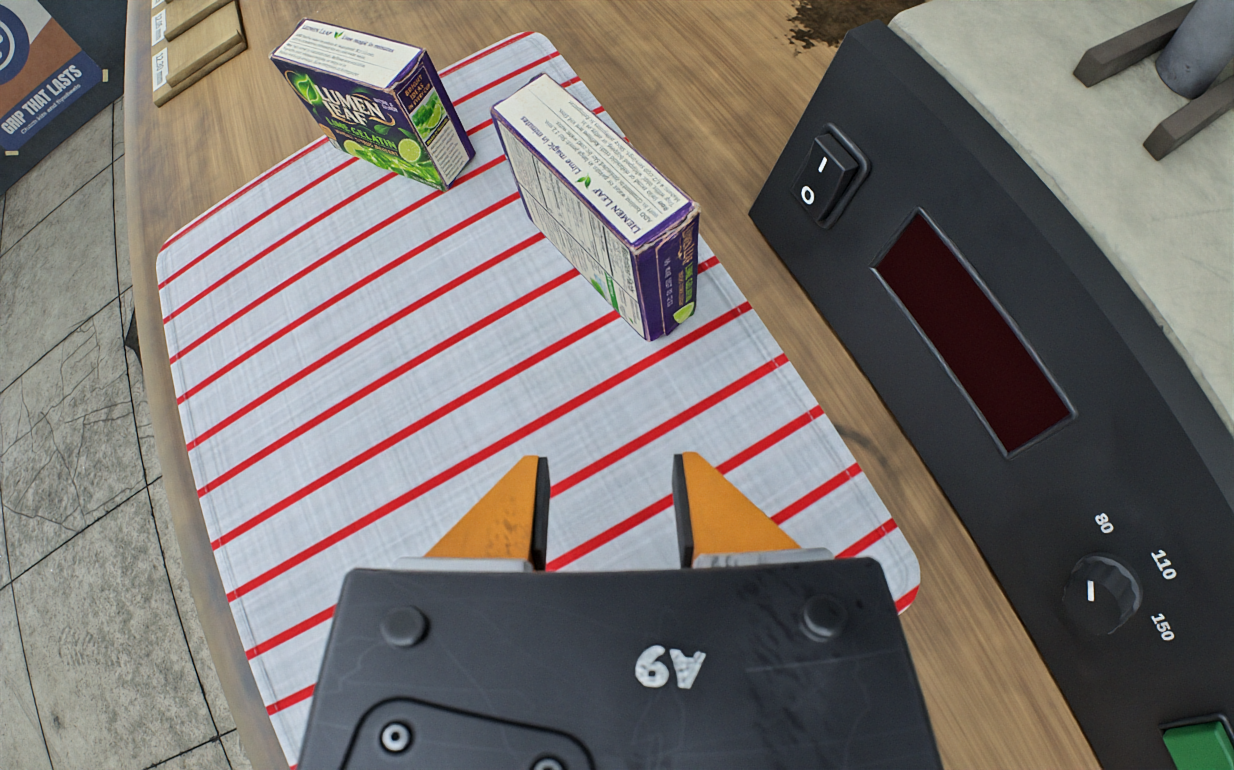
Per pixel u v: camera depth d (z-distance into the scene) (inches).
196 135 13.53
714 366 9.90
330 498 9.82
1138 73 6.65
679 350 10.05
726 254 10.68
